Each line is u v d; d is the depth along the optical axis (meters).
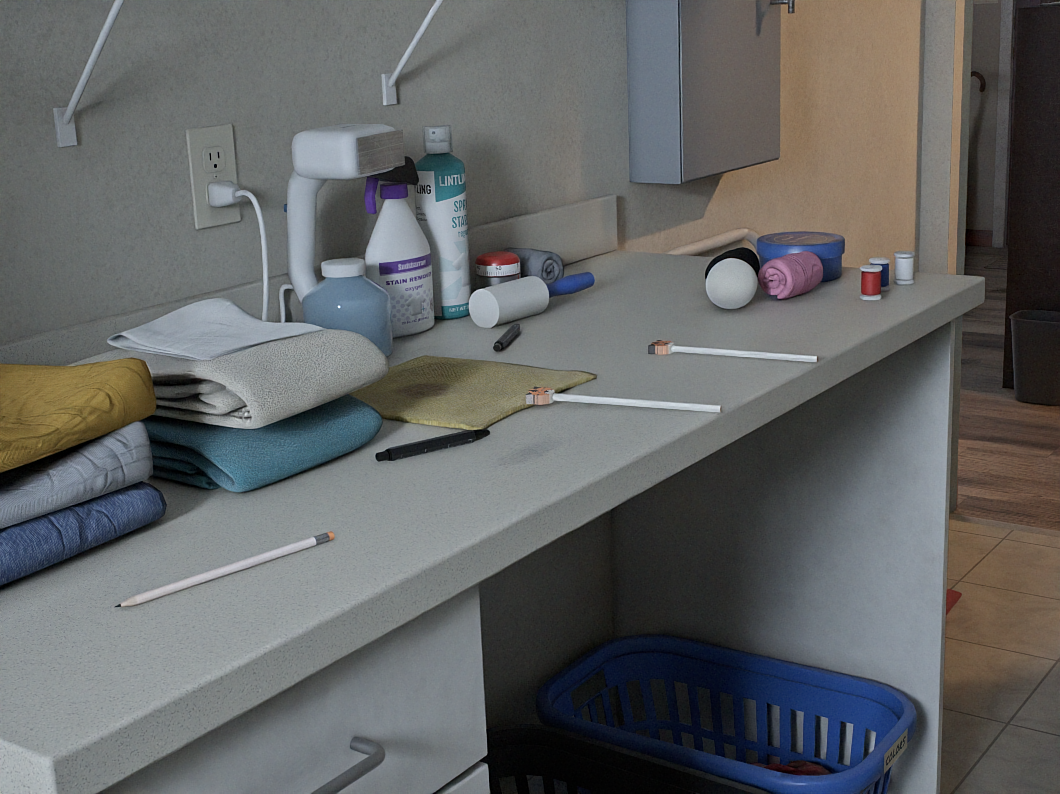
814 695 2.369
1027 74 4.673
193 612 1.066
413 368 1.716
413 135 2.033
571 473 1.336
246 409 1.325
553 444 1.424
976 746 2.665
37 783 0.875
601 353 1.769
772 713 2.471
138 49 1.638
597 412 1.525
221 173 1.751
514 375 1.669
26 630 1.047
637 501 2.528
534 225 2.257
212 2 1.716
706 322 1.908
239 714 0.989
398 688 1.159
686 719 2.574
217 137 1.740
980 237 7.492
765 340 1.800
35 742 0.886
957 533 3.680
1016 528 3.691
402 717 1.167
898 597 2.292
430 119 2.058
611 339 1.838
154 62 1.658
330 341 1.420
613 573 2.591
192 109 1.710
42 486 1.136
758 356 1.707
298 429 1.382
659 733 2.614
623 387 1.615
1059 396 4.699
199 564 1.156
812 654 2.402
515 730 2.222
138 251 1.669
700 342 1.803
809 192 3.078
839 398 2.272
